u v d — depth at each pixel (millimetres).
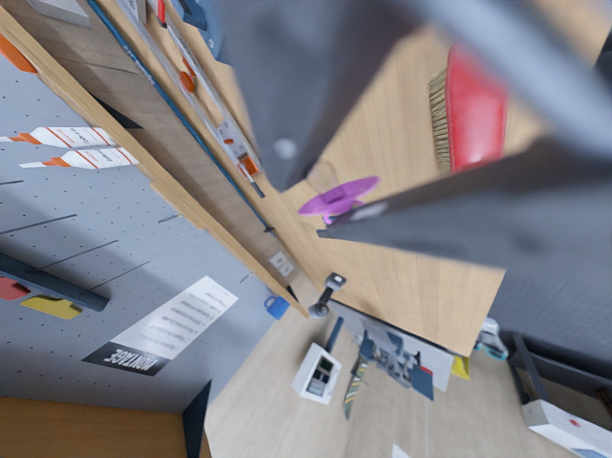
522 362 1274
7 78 262
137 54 372
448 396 1372
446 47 142
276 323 726
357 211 75
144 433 337
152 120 411
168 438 359
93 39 340
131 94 383
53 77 218
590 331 964
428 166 212
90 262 322
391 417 1367
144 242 385
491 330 1314
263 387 661
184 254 447
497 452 1084
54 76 219
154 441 337
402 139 207
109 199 344
